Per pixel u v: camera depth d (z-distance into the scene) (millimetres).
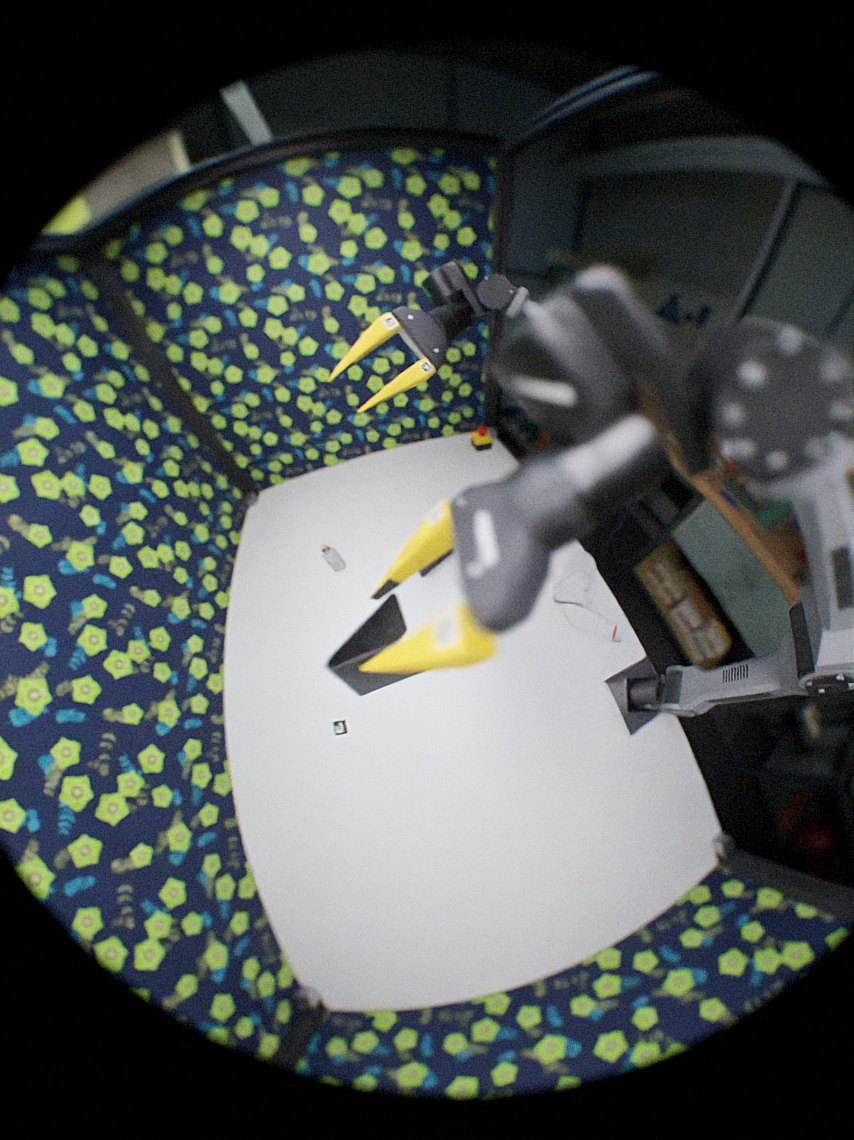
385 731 420
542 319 64
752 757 777
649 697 365
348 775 369
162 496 368
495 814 336
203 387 421
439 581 593
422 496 744
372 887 248
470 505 160
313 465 815
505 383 98
